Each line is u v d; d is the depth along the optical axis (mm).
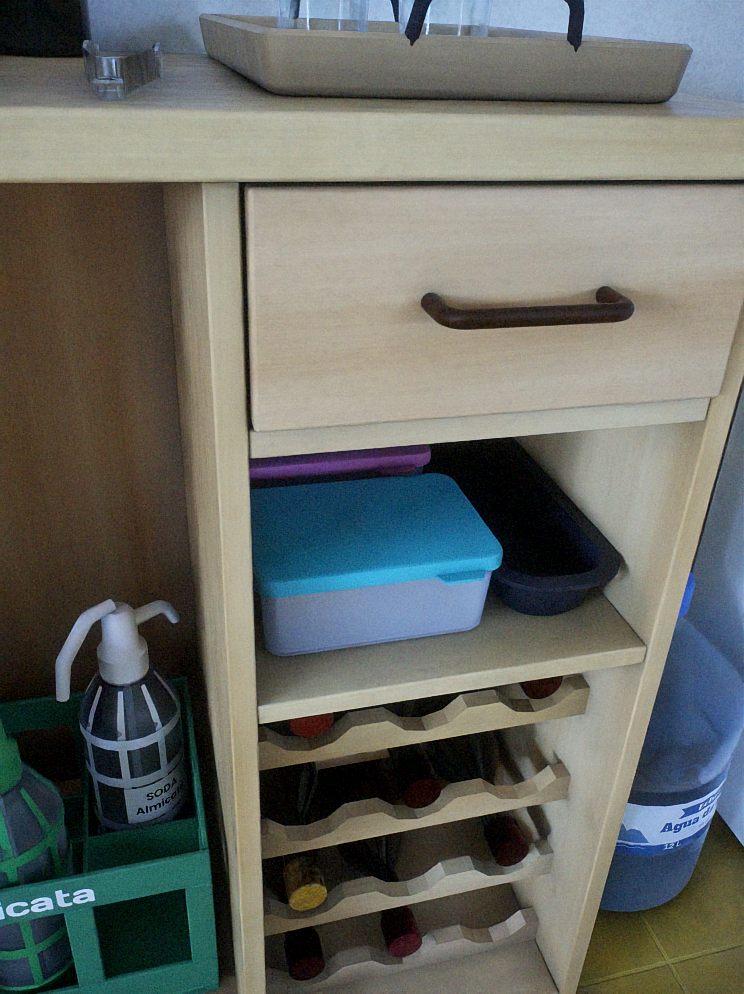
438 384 472
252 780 594
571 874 802
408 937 829
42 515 877
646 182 454
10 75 471
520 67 449
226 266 418
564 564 712
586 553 683
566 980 841
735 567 1026
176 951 861
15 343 788
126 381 832
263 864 888
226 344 437
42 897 715
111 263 775
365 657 613
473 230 434
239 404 455
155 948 863
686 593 866
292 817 816
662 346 498
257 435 469
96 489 879
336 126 386
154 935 875
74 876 718
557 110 431
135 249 775
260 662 604
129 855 880
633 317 483
